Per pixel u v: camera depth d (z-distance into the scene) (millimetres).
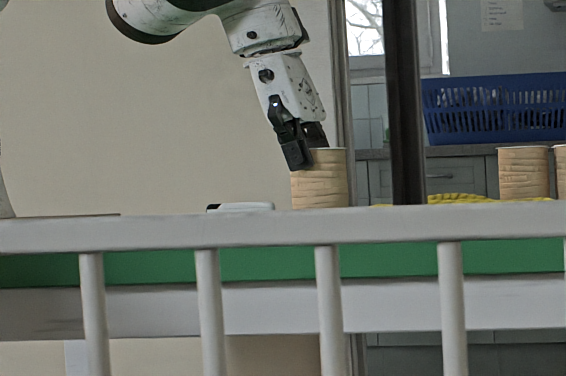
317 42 2782
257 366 2888
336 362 797
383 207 781
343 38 2820
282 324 1001
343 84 2830
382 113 5522
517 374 5024
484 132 4969
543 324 975
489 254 965
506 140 4965
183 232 797
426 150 4880
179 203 2875
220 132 2846
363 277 980
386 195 4959
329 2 2786
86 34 2866
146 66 2854
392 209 779
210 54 2832
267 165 2839
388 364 5091
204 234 796
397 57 993
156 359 2919
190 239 797
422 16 5498
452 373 787
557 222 765
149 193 2882
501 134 4962
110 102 2874
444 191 4927
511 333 4945
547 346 4997
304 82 1872
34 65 2890
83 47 2870
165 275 998
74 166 2900
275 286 998
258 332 1004
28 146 2911
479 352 5036
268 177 2841
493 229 771
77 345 2462
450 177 4914
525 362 5015
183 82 2846
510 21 5414
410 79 989
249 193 2851
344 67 2826
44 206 2920
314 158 1848
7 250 815
